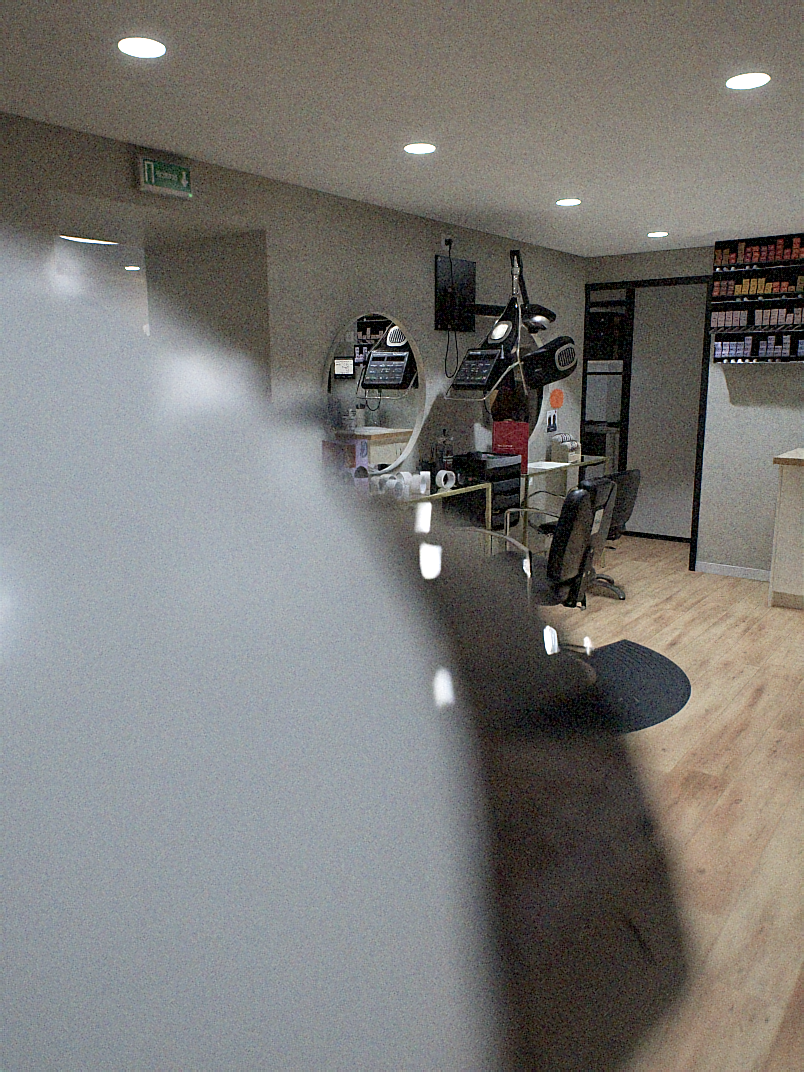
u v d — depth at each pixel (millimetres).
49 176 2634
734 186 3583
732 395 5384
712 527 5599
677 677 3726
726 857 2372
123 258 6520
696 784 2788
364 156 3040
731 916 2117
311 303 3657
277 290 3484
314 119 2589
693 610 4789
